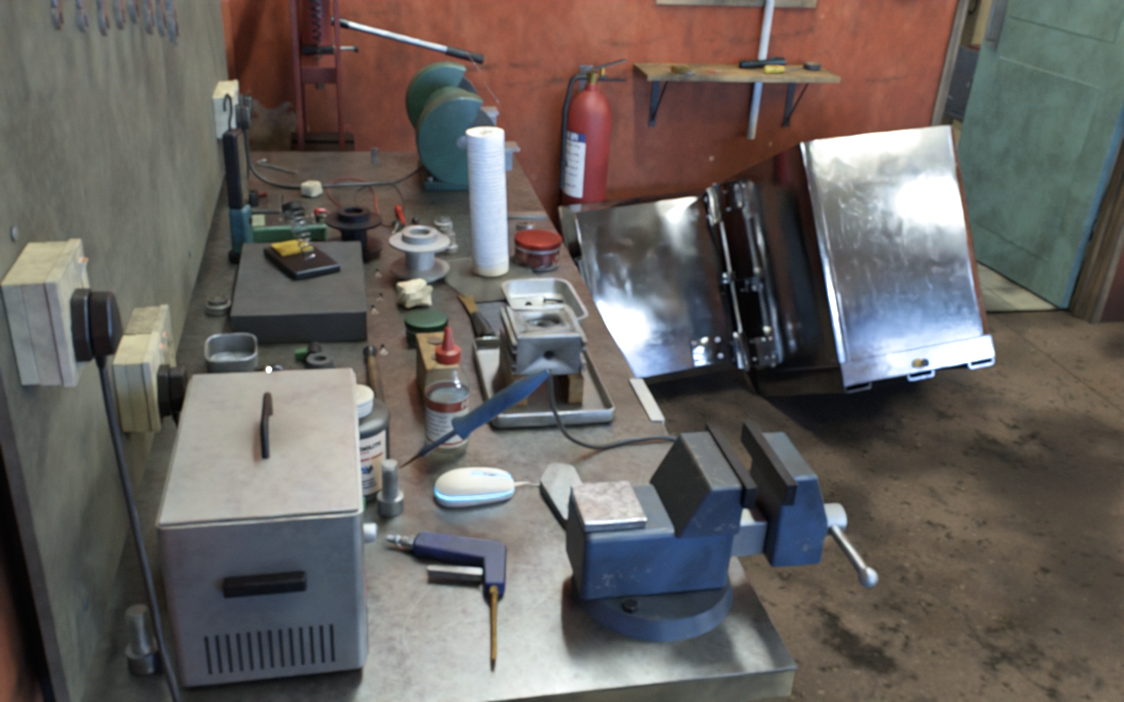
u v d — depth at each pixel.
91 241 1.016
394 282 1.836
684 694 1.028
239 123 2.103
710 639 1.070
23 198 0.806
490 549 1.151
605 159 3.255
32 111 0.841
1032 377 3.667
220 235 1.986
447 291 1.815
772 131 3.476
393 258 1.935
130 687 0.969
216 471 0.947
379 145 3.232
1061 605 2.565
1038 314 4.170
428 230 1.840
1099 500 2.993
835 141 2.999
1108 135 3.912
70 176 0.949
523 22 3.151
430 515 1.231
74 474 0.918
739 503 1.043
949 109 5.257
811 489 1.066
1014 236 4.412
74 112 0.974
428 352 1.451
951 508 2.911
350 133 2.954
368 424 1.210
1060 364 3.773
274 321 1.583
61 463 0.878
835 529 1.125
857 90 3.472
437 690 0.986
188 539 0.885
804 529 1.088
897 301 3.032
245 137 2.140
